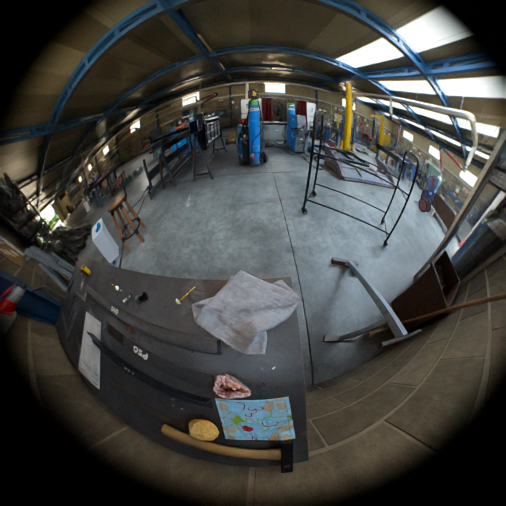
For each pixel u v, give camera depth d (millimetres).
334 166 2776
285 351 239
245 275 351
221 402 113
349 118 3558
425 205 1876
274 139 4818
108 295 253
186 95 6128
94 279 268
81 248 1205
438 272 467
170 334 216
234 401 122
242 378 184
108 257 1171
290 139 3693
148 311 274
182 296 321
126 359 109
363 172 2775
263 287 338
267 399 132
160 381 111
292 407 104
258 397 138
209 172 2535
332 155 2754
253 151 2666
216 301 310
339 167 2580
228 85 6296
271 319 280
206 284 361
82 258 315
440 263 511
